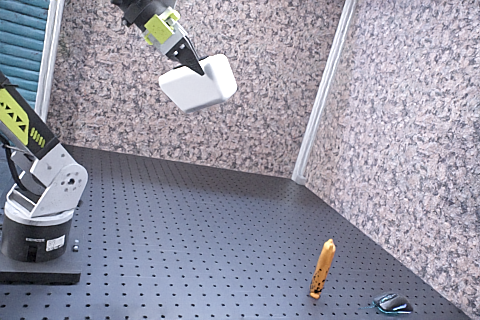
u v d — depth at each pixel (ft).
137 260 2.218
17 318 1.586
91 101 3.774
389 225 3.429
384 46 3.837
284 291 2.326
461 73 3.001
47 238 1.869
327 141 4.463
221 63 1.994
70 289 1.836
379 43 3.910
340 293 2.485
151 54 3.835
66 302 1.747
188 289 2.086
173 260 2.321
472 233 2.727
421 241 3.101
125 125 3.960
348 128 4.153
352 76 4.226
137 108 3.949
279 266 2.607
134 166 3.730
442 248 2.922
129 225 2.586
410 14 3.584
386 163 3.574
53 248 1.912
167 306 1.907
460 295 2.739
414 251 3.147
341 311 2.287
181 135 4.202
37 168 1.757
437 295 2.841
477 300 2.625
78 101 3.733
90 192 2.911
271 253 2.758
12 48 9.029
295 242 3.053
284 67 4.383
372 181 3.703
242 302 2.106
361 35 4.192
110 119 3.889
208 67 1.919
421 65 3.374
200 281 2.188
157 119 4.056
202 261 2.409
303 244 3.058
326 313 2.225
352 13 4.367
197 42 3.957
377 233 3.544
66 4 3.451
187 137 4.233
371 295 2.570
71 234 2.197
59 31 3.479
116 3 1.830
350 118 4.148
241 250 2.678
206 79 1.946
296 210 3.785
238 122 4.392
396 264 3.183
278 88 4.437
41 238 1.851
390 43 3.766
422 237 3.098
